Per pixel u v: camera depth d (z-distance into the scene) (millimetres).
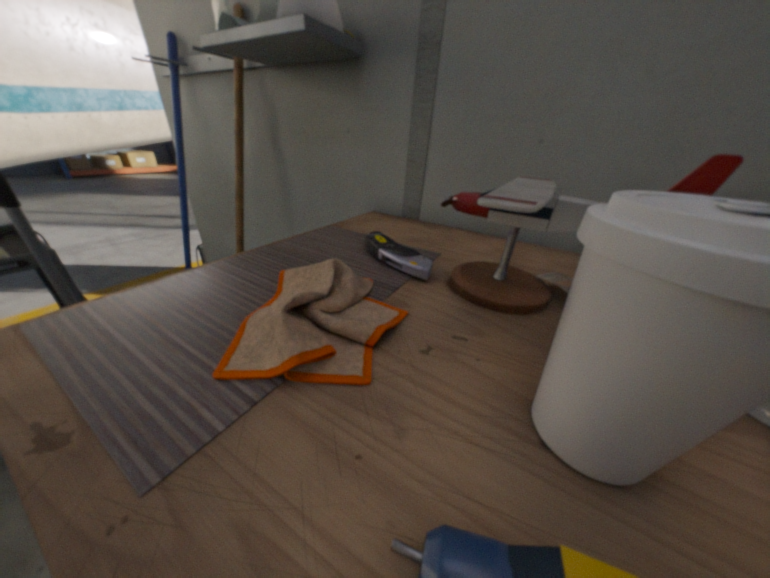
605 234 109
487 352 241
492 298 299
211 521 127
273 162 800
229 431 166
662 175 395
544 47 407
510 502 141
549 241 504
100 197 4198
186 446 156
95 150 1479
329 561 118
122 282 2014
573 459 151
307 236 482
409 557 110
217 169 958
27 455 148
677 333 98
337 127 643
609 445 133
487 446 166
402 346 242
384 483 145
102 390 185
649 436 121
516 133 466
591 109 406
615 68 378
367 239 427
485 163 509
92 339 227
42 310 1672
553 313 304
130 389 187
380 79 549
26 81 1156
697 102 353
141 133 1567
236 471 147
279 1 454
